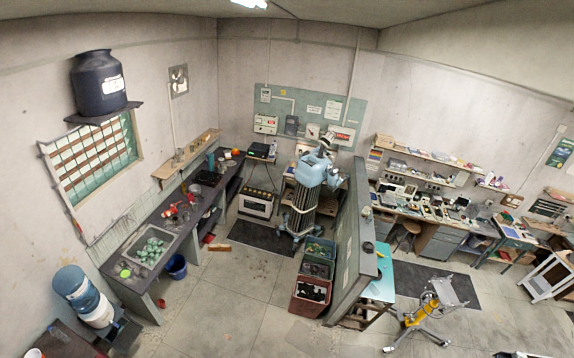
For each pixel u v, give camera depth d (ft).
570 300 5.647
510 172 7.103
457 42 2.133
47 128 4.055
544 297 5.938
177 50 7.490
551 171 6.055
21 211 3.801
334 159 10.664
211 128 11.406
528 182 6.816
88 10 3.793
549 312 5.655
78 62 3.772
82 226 5.500
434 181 8.556
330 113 9.683
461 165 7.751
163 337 6.971
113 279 6.061
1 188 3.326
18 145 3.520
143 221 8.040
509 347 5.114
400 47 4.614
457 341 5.885
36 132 3.834
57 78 3.947
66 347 4.165
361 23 6.403
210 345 6.843
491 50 1.502
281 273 9.355
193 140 10.256
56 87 3.991
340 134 9.793
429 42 2.995
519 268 7.874
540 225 6.893
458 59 2.132
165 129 8.150
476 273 8.188
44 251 4.442
